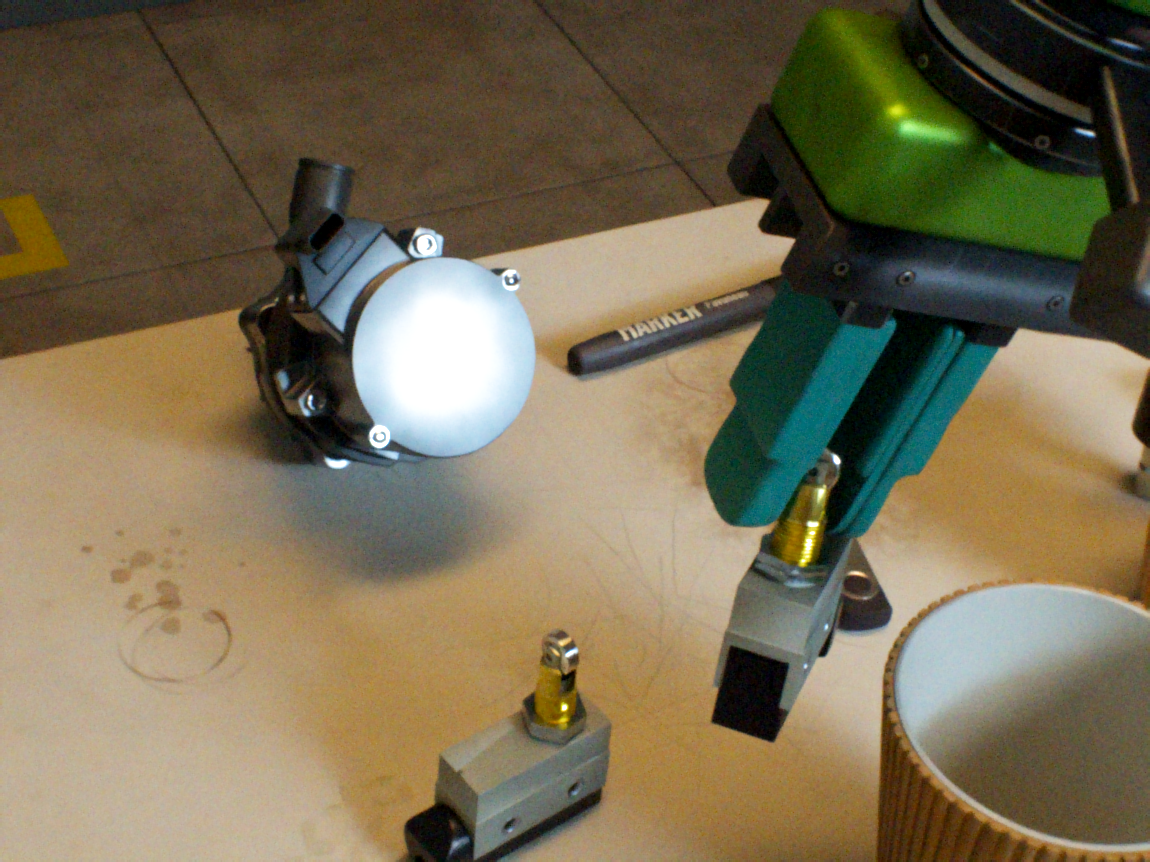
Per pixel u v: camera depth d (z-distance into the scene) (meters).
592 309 0.909
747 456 0.552
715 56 2.549
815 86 0.489
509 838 0.677
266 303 0.790
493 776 0.658
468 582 0.780
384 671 0.744
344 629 0.757
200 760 0.708
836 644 0.770
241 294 2.133
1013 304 0.511
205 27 2.511
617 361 0.873
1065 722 0.661
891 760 0.598
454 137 2.376
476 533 0.799
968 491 0.838
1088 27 0.466
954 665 0.644
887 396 0.551
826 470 0.551
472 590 0.777
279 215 2.239
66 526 0.786
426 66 2.484
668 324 0.882
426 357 0.735
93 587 0.764
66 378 0.849
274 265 2.173
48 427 0.826
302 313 0.731
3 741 0.708
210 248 2.186
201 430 0.831
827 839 0.703
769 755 0.728
